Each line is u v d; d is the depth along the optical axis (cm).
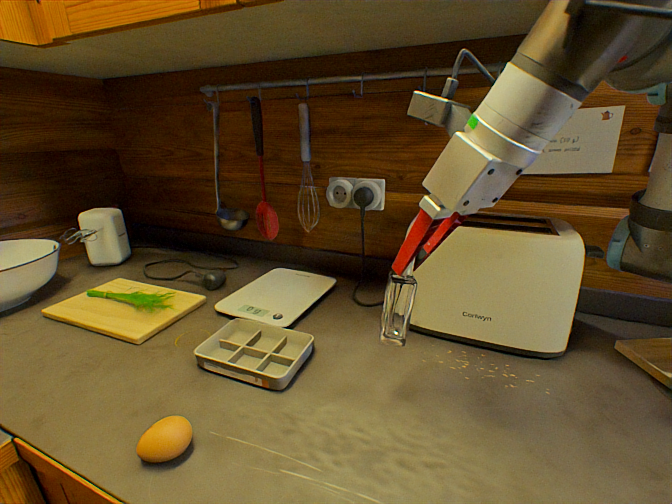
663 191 44.0
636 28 20.9
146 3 46.4
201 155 92.9
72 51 64.9
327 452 37.3
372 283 78.4
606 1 20.2
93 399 45.0
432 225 32.6
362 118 71.8
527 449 37.4
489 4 42.6
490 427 40.2
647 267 48.1
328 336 58.3
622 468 35.2
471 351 54.0
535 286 48.3
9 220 83.8
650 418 41.2
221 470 35.4
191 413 42.6
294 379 48.3
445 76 63.1
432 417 41.7
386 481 34.2
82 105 95.2
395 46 63.5
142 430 40.3
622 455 36.6
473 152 26.8
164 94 91.4
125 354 54.1
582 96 23.8
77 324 61.4
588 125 56.4
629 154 55.8
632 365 50.5
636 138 54.8
